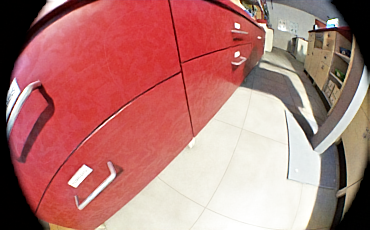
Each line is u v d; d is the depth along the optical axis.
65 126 0.084
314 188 0.175
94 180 0.145
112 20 0.080
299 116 0.508
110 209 0.196
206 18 0.210
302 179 0.244
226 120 0.614
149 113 0.221
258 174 0.359
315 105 0.556
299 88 0.788
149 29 0.134
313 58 0.700
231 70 0.483
